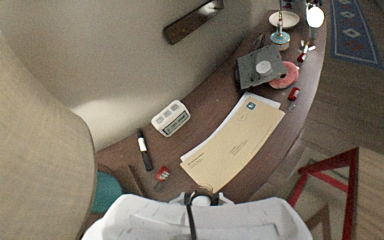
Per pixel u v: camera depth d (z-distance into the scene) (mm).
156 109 352
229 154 175
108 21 265
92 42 251
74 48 232
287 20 475
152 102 342
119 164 204
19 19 161
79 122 124
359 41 511
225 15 453
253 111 244
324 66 707
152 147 247
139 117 325
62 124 88
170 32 329
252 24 573
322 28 323
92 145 101
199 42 402
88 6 241
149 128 306
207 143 218
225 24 459
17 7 156
